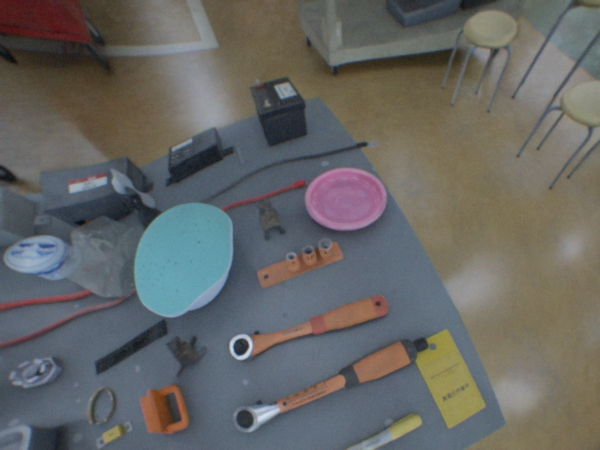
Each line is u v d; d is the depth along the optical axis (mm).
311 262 423
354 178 467
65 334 396
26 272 403
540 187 1446
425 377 387
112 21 2023
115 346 391
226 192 481
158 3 2147
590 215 1410
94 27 1874
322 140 520
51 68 1794
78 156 1539
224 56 1956
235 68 1892
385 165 1426
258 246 444
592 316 1195
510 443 1028
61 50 1860
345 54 1599
